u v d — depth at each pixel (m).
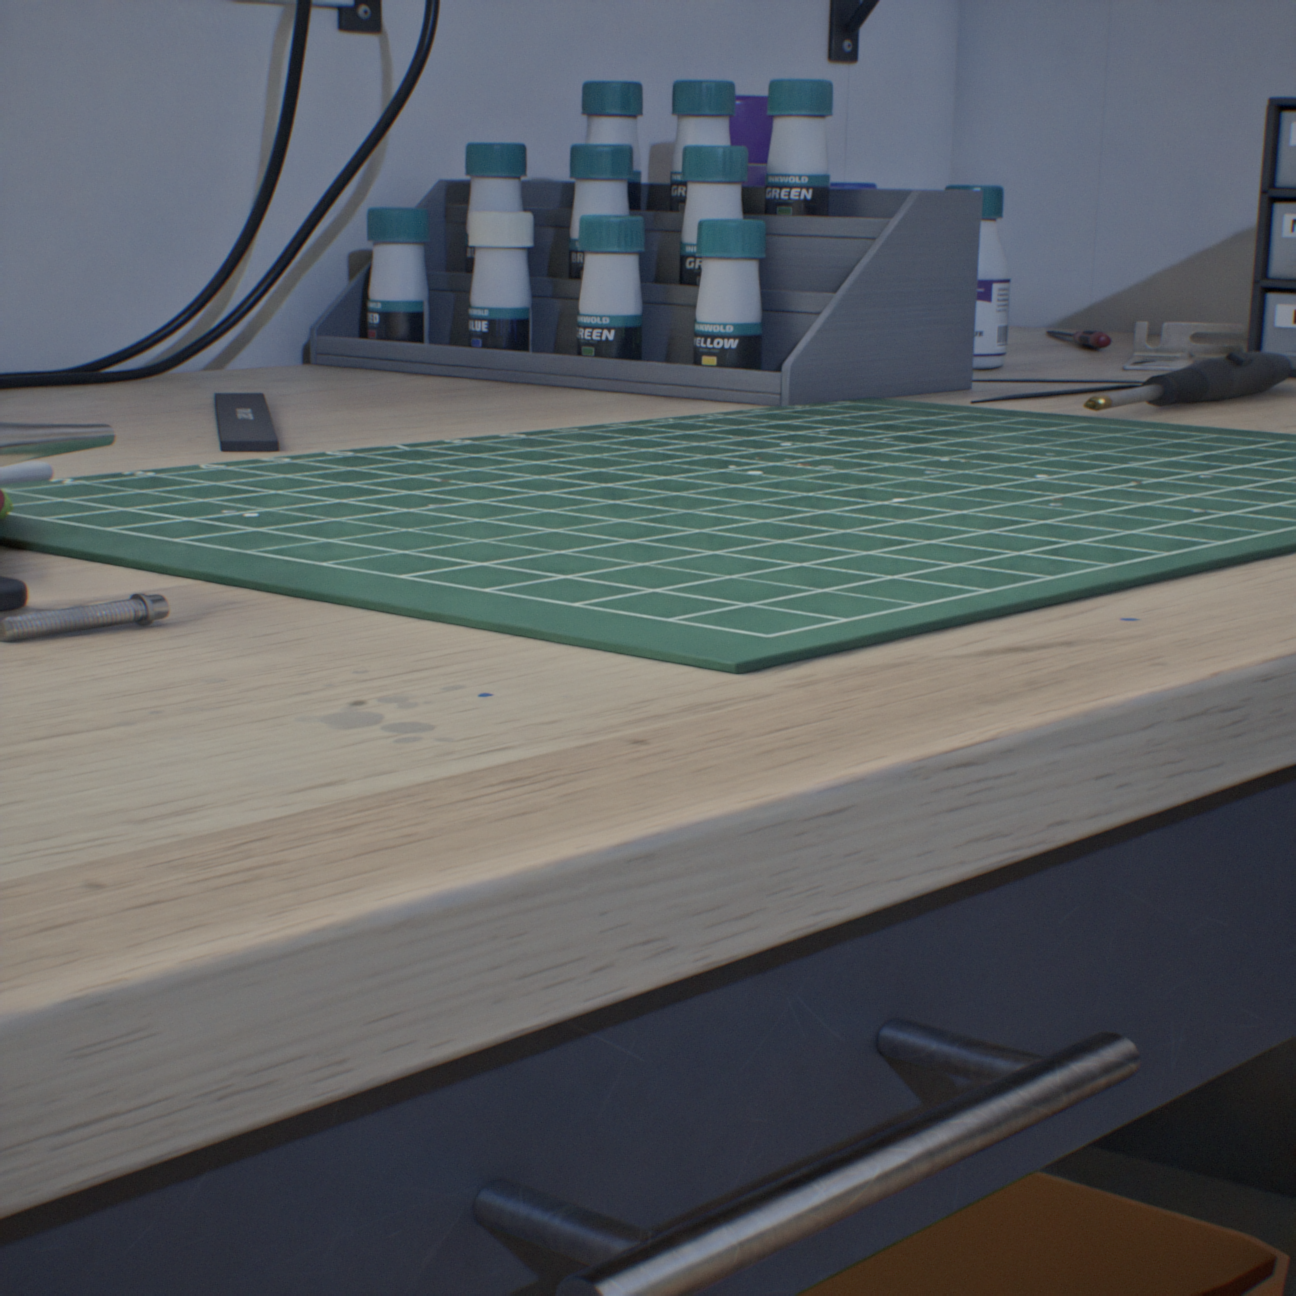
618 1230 0.401
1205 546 0.627
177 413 0.929
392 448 0.808
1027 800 0.438
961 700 0.456
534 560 0.590
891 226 1.014
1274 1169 1.518
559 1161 0.432
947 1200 0.532
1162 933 0.582
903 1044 0.496
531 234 1.089
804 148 1.071
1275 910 0.624
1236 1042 0.622
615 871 0.357
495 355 1.077
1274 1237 1.283
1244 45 1.395
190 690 0.454
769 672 0.478
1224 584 0.586
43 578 0.570
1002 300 1.172
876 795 0.403
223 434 0.828
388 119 1.067
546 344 1.112
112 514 0.653
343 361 1.137
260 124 1.132
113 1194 0.359
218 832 0.360
